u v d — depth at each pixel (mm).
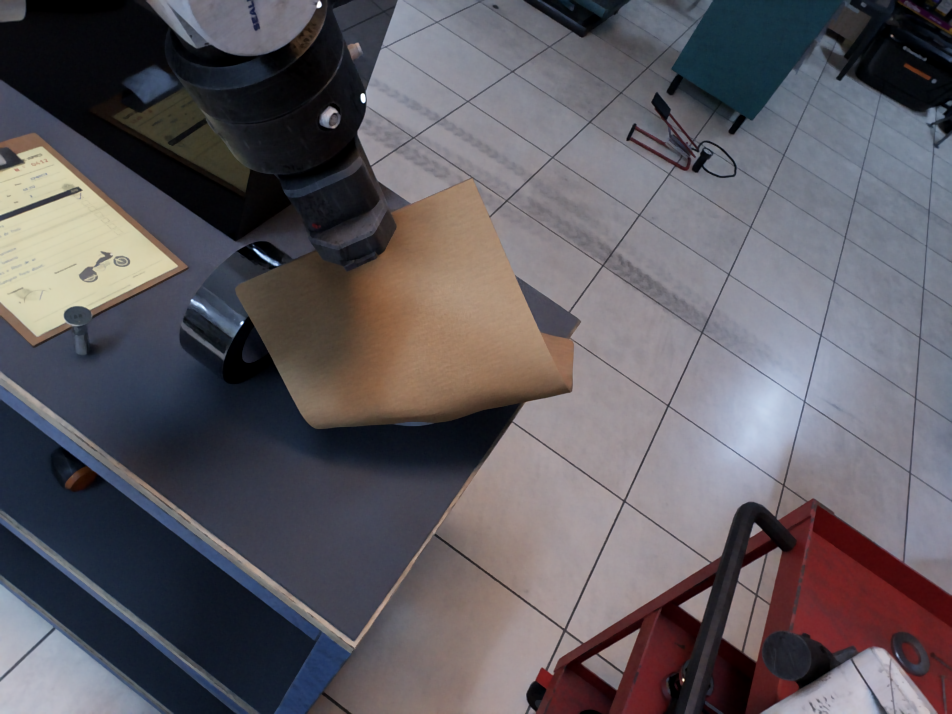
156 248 710
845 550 852
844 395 2430
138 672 1141
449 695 1382
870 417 2404
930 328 2918
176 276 703
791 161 3451
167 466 583
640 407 2051
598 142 2912
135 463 575
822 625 777
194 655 853
